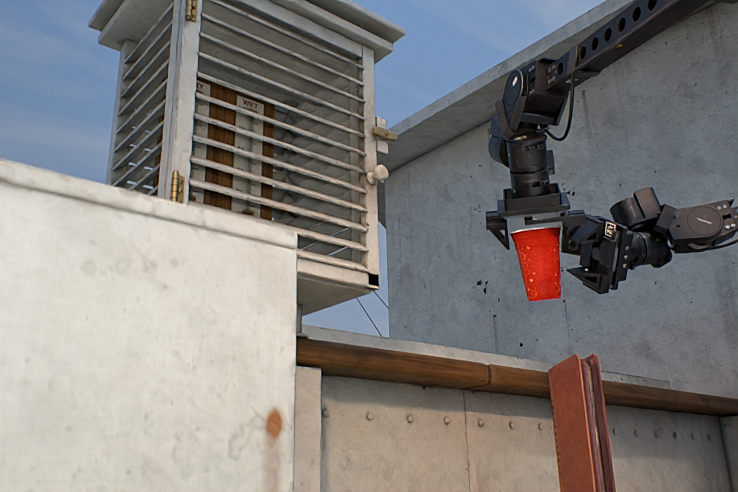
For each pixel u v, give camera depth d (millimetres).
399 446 1173
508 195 1101
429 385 1254
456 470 1242
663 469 1673
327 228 1098
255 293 409
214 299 391
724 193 2116
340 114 1126
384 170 1016
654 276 2239
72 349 335
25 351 322
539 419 1427
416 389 1232
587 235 1093
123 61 1066
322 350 1038
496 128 1090
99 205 364
